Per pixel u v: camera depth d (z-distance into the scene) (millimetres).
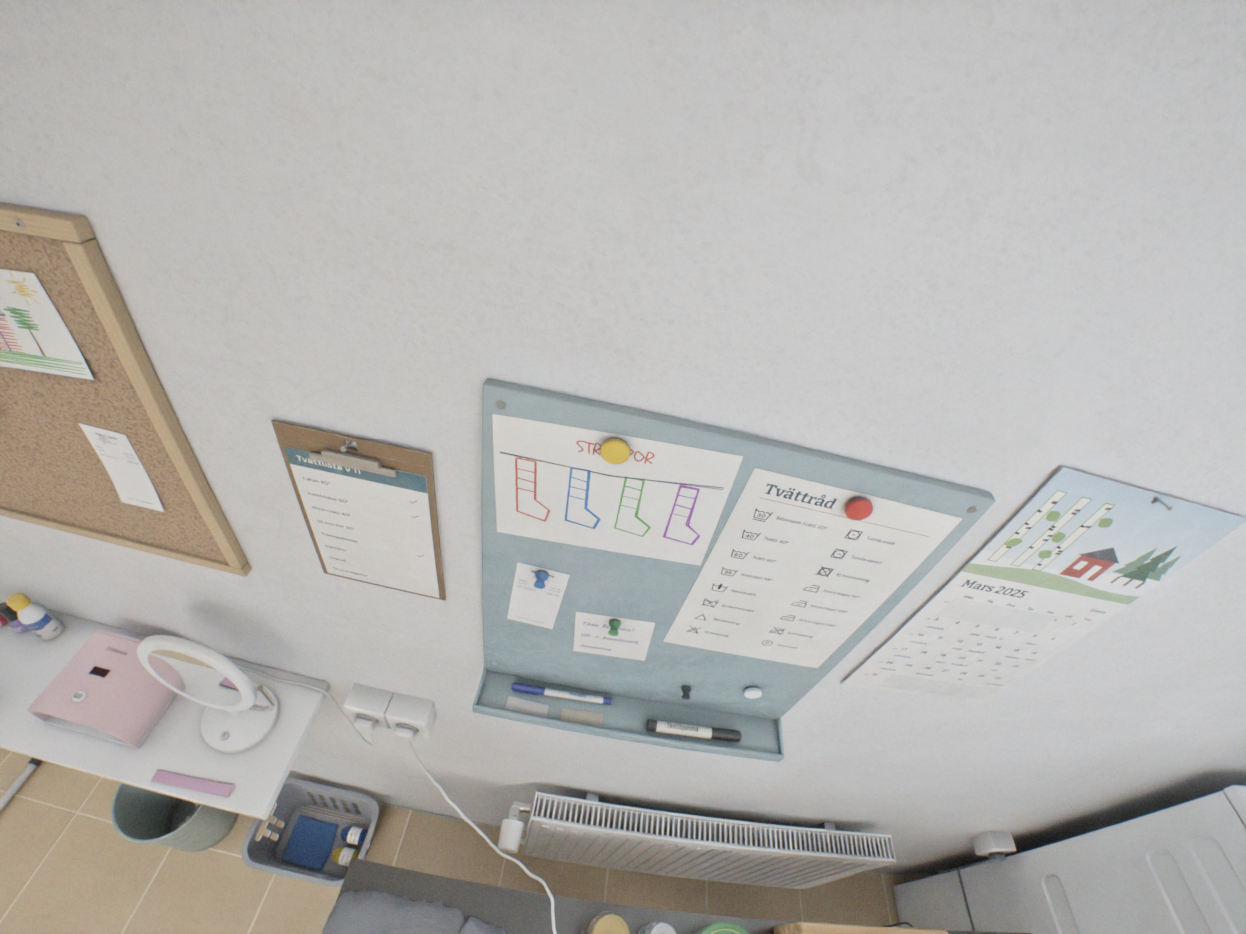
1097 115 247
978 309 332
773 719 771
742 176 295
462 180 310
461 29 254
